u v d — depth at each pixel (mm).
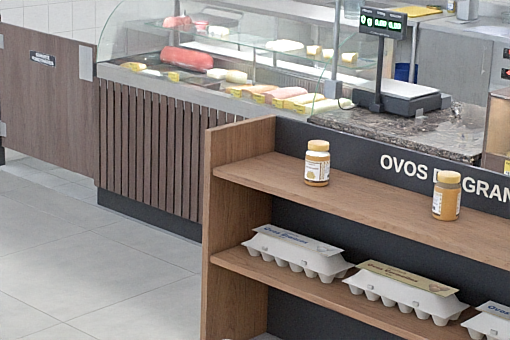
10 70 7212
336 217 2983
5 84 7278
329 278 2832
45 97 7019
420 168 2769
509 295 2668
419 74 8278
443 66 8124
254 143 3020
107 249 6151
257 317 3203
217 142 2911
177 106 6152
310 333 3130
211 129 2896
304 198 2725
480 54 7899
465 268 2737
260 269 2910
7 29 7147
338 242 2995
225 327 3108
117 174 6614
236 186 3006
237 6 6154
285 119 3037
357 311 2685
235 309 3122
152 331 5203
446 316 2599
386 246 2889
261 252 2963
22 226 6437
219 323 3085
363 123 5377
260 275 2879
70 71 6800
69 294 5562
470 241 2478
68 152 6971
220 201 2972
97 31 7918
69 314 5343
